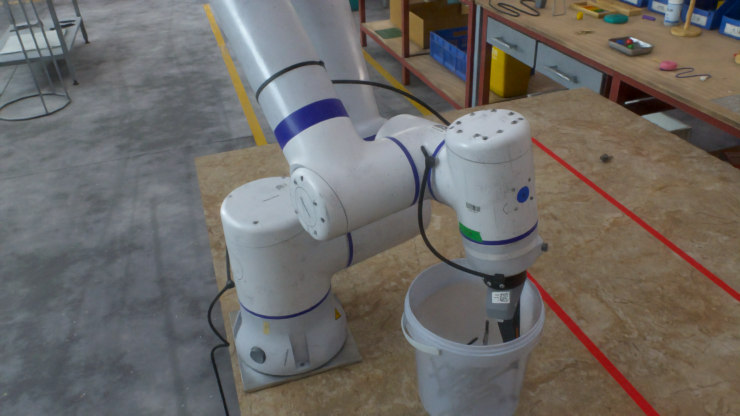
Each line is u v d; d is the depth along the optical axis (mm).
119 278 2394
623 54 2044
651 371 969
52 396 1894
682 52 2033
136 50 5032
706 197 1400
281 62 741
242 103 3912
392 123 843
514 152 668
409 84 4051
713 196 1402
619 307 1099
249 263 893
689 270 1179
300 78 739
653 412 902
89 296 2307
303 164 725
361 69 958
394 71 4296
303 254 898
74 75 4334
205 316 2179
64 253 2560
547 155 1613
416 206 1001
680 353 999
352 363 1012
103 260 2503
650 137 1675
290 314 943
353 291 1173
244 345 994
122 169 3198
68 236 2671
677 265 1194
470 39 2977
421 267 1227
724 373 959
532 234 737
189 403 1845
